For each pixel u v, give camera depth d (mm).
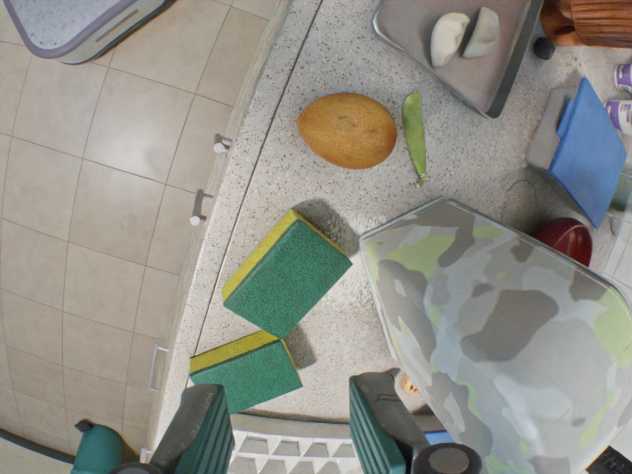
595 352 139
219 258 307
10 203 907
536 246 223
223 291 305
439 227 292
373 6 265
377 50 280
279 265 288
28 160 888
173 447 65
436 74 279
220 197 289
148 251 1109
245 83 801
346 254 339
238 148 280
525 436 133
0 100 787
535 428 130
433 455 57
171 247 1127
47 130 881
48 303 1056
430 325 222
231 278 308
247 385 324
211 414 82
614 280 413
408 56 272
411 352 274
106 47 789
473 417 181
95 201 1004
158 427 357
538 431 128
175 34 907
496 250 235
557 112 359
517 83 329
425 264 257
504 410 149
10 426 1165
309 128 251
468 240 260
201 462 64
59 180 944
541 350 151
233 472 376
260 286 290
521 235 245
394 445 65
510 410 145
